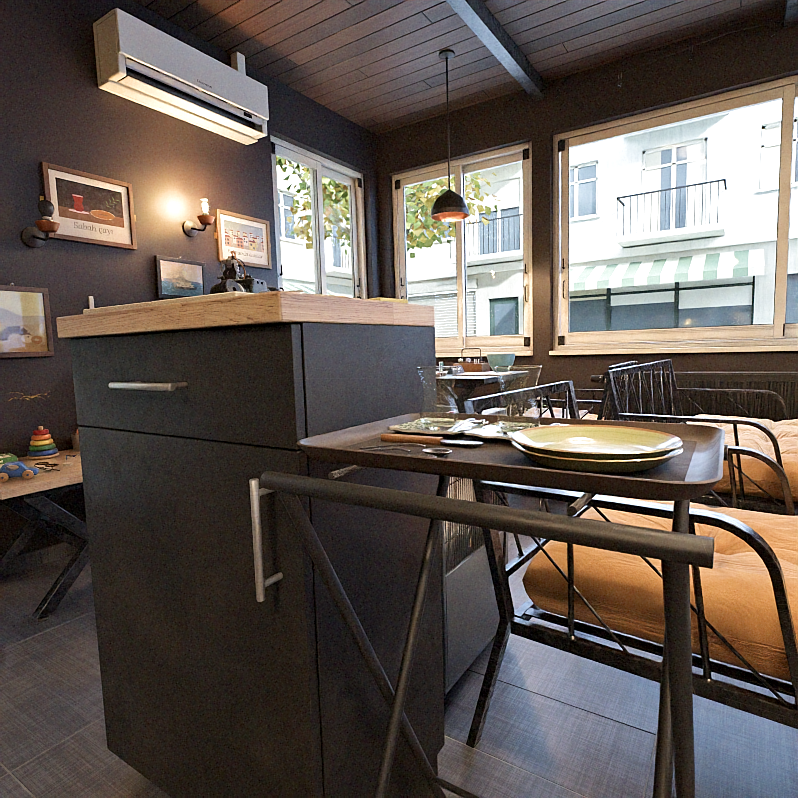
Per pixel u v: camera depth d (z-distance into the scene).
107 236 2.532
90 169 2.469
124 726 1.041
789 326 3.043
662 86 3.184
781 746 1.175
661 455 0.493
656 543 0.383
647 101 3.236
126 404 0.919
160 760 0.976
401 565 0.919
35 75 2.268
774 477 1.847
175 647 0.909
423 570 0.844
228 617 0.817
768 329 3.069
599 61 3.308
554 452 0.498
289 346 0.686
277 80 3.423
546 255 3.671
